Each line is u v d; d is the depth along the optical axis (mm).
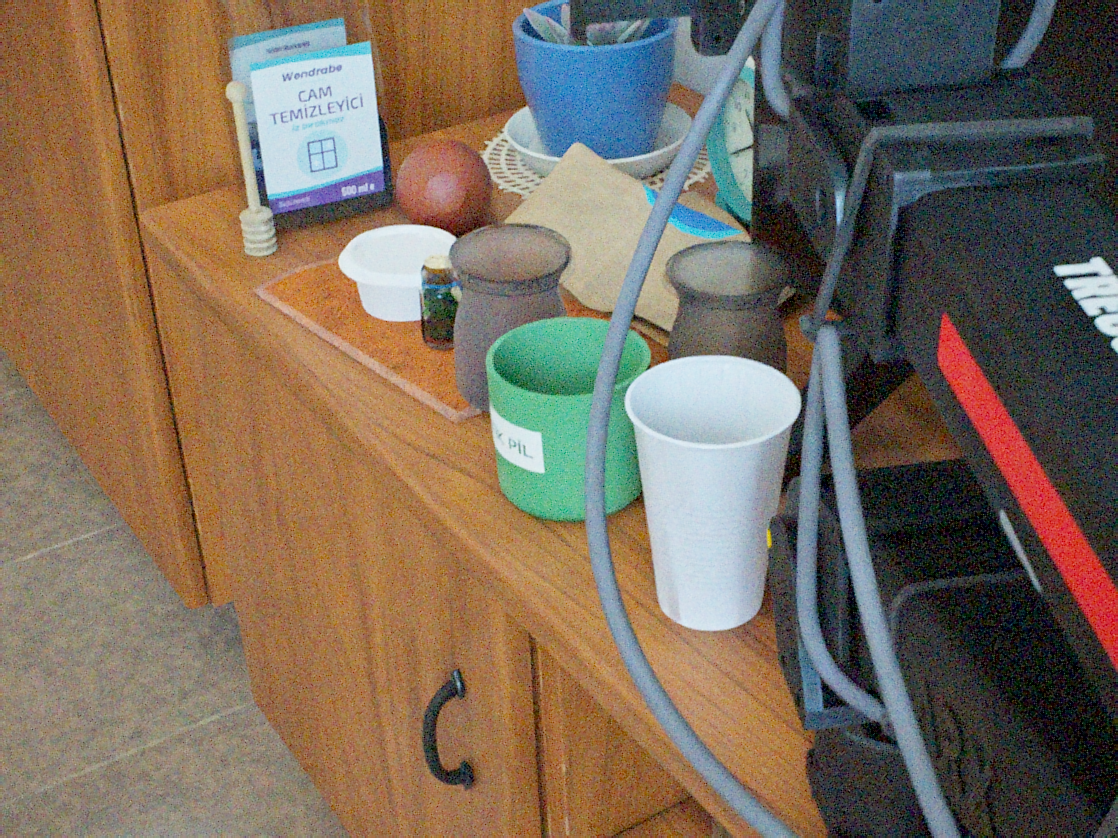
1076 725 397
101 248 1263
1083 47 629
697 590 684
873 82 491
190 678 1485
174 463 1331
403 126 1302
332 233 1044
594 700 832
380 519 902
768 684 667
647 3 604
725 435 704
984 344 386
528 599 725
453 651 869
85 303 1373
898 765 553
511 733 846
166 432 1314
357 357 903
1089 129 442
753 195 847
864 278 465
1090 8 620
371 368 895
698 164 1110
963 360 405
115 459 1469
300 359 909
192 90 1193
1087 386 356
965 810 436
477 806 915
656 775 887
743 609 694
